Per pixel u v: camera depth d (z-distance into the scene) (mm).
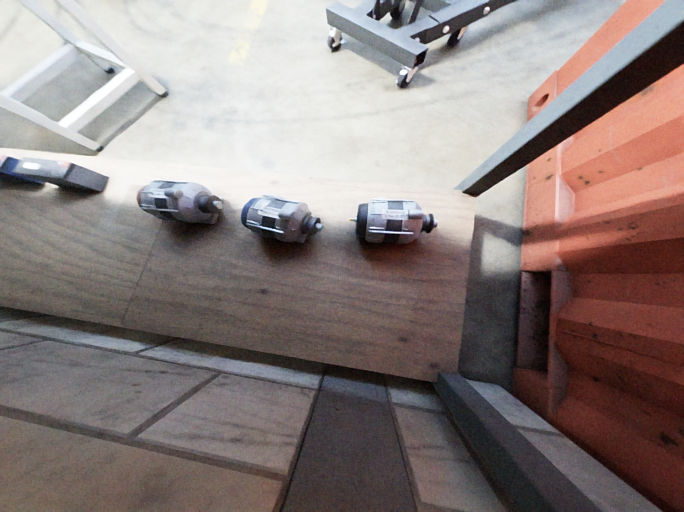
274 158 883
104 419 332
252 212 482
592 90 264
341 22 852
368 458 327
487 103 870
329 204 610
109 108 1002
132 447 293
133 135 959
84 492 233
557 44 907
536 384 572
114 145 954
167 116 969
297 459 320
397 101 901
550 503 213
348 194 613
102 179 666
